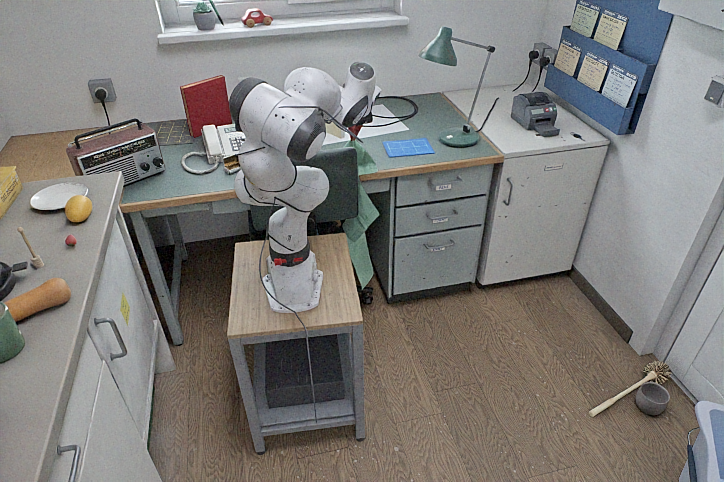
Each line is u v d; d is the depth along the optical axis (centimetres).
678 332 196.7
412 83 244.1
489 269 232.2
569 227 228.5
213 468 174.7
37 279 116.4
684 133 172.6
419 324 227.1
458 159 193.3
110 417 120.4
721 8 143.5
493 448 179.2
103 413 116.4
